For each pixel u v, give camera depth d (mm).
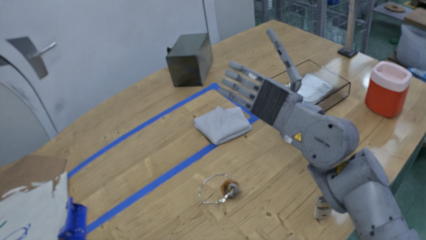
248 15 1396
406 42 1936
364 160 402
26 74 633
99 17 817
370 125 724
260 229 507
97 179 581
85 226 456
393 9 2904
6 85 606
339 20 2142
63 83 789
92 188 556
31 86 661
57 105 791
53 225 443
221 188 554
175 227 503
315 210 508
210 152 665
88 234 445
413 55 1917
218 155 657
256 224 516
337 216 524
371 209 369
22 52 601
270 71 938
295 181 596
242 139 697
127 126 739
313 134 420
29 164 580
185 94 851
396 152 647
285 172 615
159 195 563
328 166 407
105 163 626
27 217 452
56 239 414
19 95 637
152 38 1055
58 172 569
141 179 595
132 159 642
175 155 656
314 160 416
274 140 693
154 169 620
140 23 979
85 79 879
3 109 626
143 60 1069
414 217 1219
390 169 608
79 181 565
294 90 497
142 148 673
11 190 505
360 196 389
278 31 1189
